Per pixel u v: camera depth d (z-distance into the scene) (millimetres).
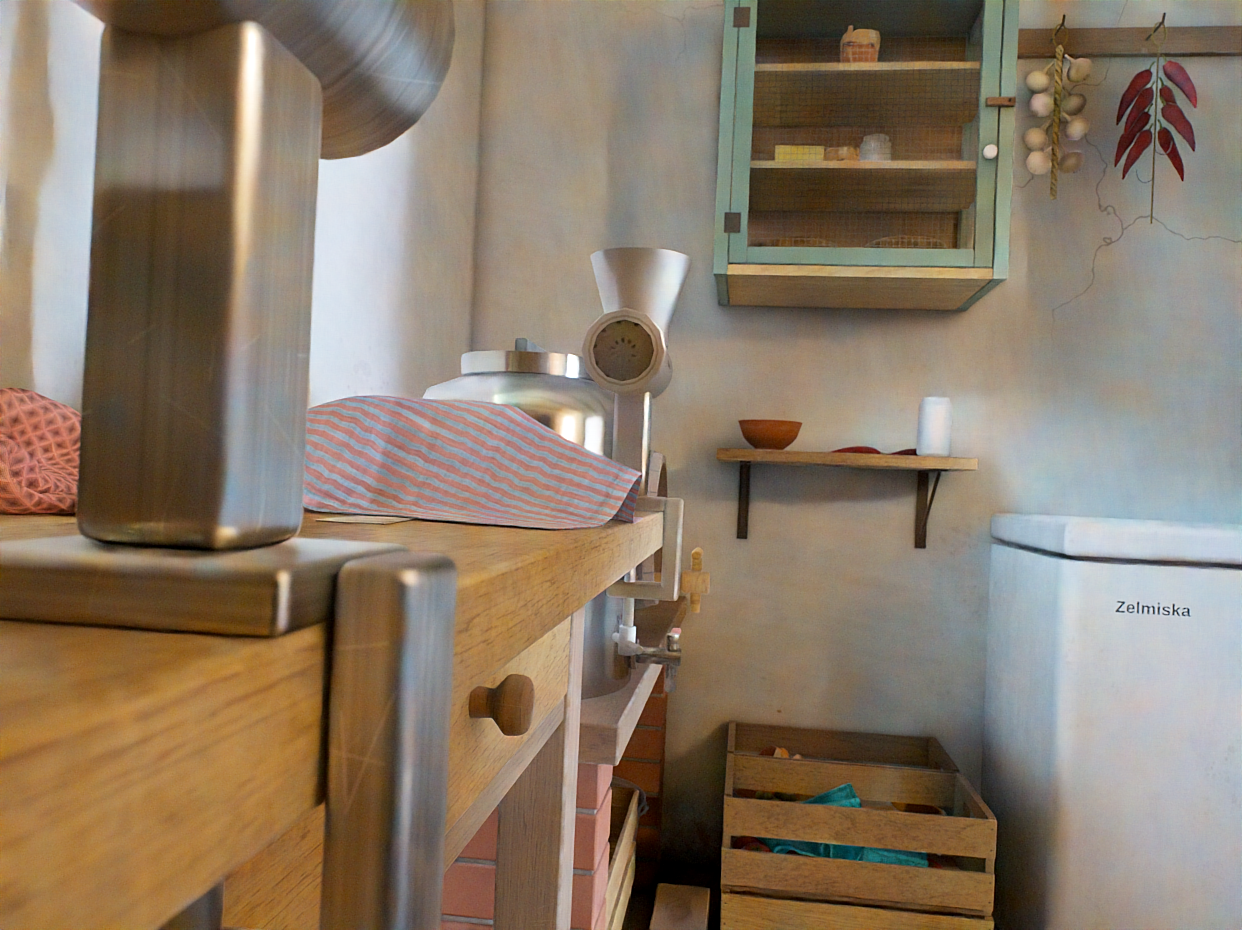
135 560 156
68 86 927
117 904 115
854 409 2174
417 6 208
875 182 1958
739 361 2210
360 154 234
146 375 170
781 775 1907
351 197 1584
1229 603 1535
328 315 1518
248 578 152
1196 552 1539
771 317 2202
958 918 1616
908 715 2148
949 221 2139
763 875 1658
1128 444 2096
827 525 2178
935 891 1620
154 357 170
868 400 2170
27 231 883
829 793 1885
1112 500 2098
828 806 1646
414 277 1894
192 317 169
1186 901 1536
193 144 169
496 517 533
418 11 208
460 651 252
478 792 545
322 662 169
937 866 1674
